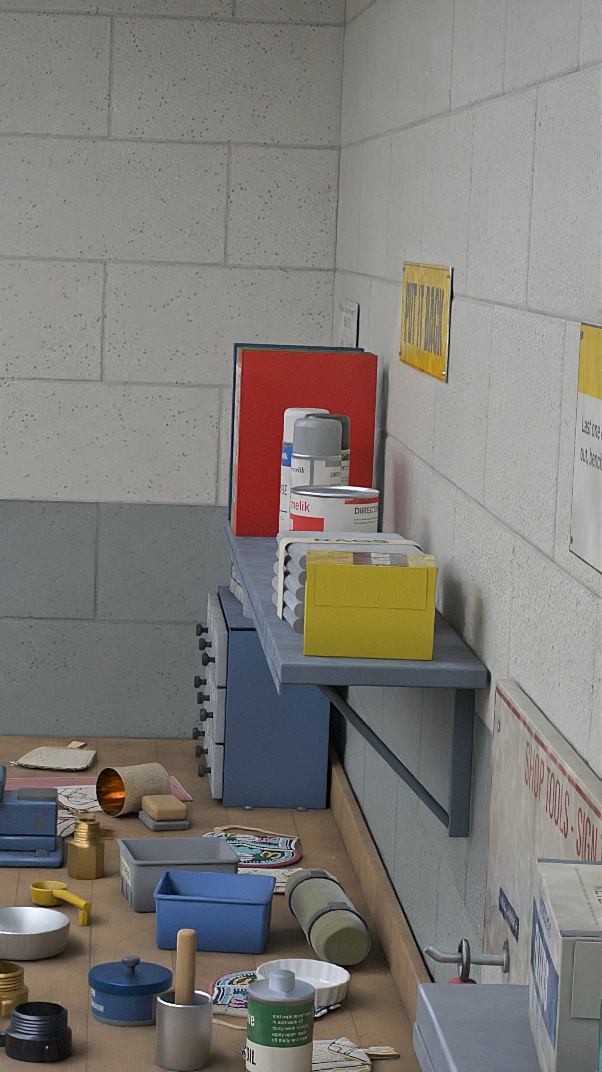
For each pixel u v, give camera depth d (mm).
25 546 4719
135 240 4665
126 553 4735
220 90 4643
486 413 2761
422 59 3434
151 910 3533
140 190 4655
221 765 4195
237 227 4676
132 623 4754
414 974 3053
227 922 3345
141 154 4647
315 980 3197
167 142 4650
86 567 4732
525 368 2507
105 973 3060
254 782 4193
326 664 2654
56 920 3367
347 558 2734
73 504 4718
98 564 4736
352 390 3720
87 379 4692
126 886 3580
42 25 4606
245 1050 2941
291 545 2930
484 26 2858
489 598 2698
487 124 2815
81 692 4761
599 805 1956
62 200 4647
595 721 2098
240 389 3694
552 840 2152
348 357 3713
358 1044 2998
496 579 2654
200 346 4698
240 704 4175
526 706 2350
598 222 2148
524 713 2318
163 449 4716
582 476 2154
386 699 3639
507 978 2364
